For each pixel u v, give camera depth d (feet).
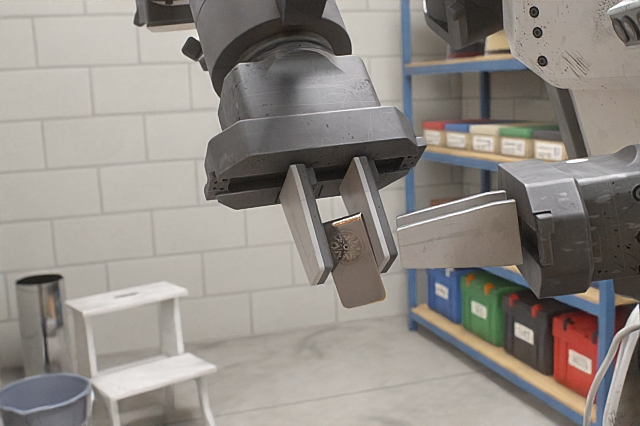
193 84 11.932
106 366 11.595
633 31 1.293
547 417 9.209
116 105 11.617
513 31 1.899
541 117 11.186
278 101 1.390
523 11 1.849
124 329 12.130
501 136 9.919
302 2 1.389
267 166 1.353
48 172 11.452
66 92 11.371
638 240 1.170
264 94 1.391
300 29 1.462
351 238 1.355
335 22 1.475
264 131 1.338
